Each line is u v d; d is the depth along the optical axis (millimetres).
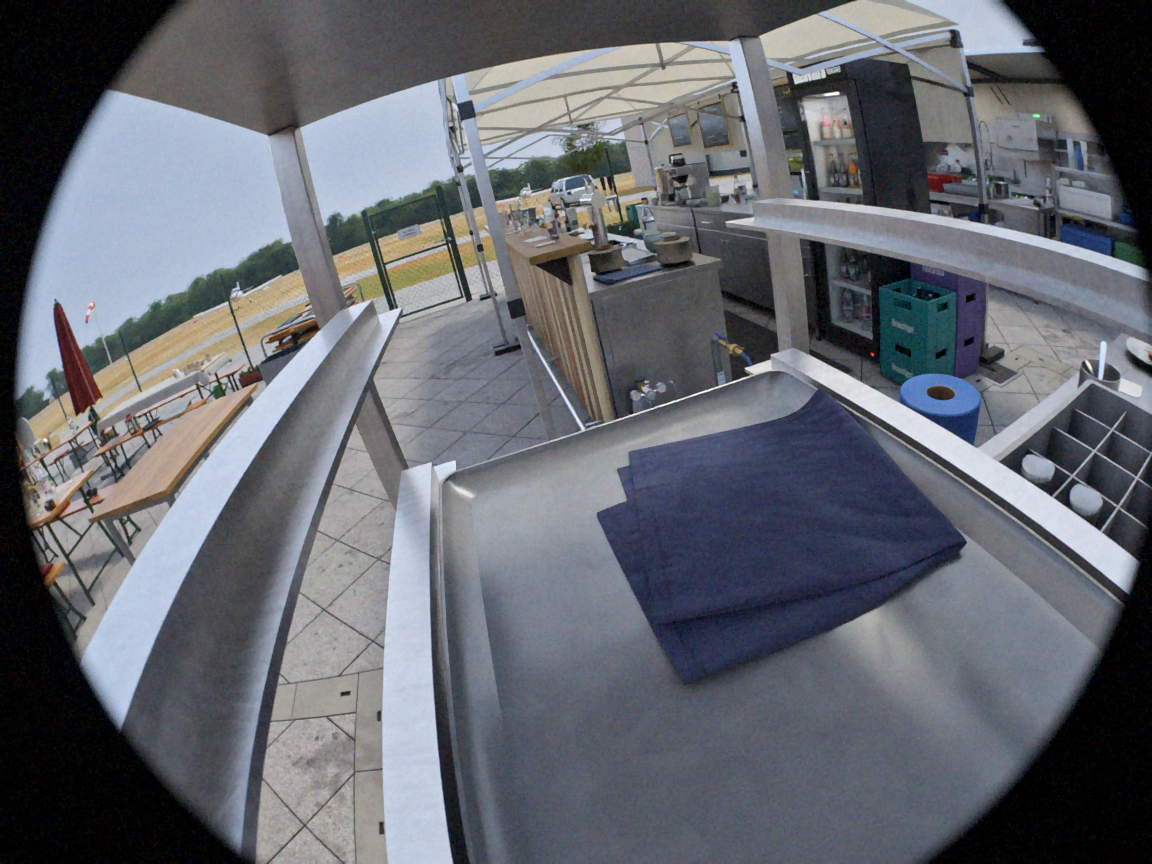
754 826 137
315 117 319
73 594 2207
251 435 152
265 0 117
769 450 363
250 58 161
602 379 2423
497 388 4002
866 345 2948
